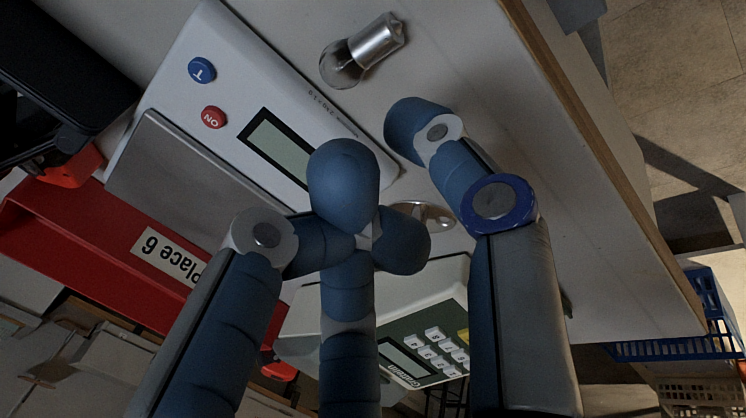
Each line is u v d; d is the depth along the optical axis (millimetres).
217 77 211
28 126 284
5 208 360
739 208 1223
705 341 1507
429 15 180
